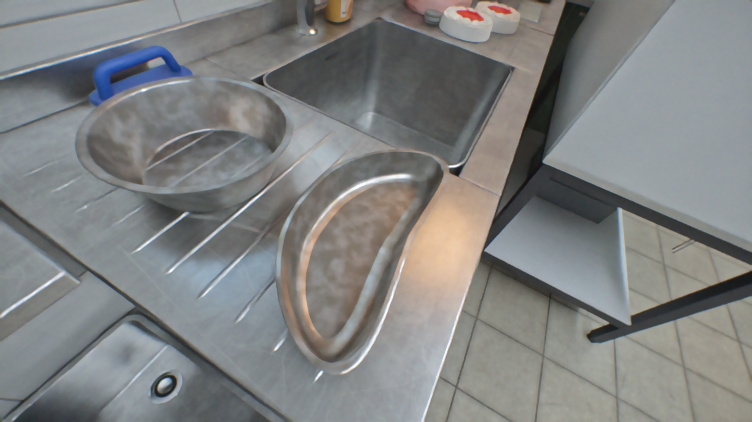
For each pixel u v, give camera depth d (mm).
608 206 1308
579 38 1242
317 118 480
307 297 287
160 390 758
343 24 755
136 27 446
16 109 362
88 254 283
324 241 331
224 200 319
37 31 358
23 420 545
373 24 814
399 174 413
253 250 312
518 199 956
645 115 638
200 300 272
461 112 893
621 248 1313
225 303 273
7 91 348
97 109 315
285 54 603
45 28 363
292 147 425
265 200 357
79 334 607
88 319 609
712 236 746
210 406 755
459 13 825
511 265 1178
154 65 477
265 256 310
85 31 397
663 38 549
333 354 253
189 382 781
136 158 349
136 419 718
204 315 264
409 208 381
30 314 188
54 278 192
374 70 926
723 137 599
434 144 985
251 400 596
